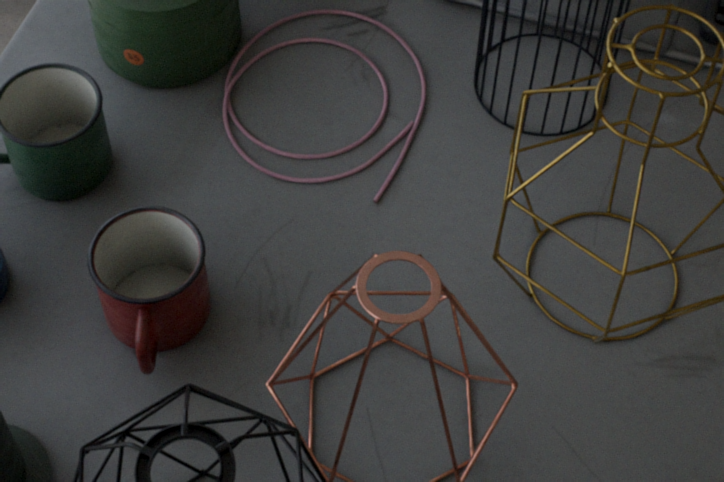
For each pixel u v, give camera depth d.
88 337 1.067
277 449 0.963
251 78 1.218
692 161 1.072
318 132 1.184
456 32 1.252
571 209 1.141
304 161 1.167
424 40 1.246
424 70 1.225
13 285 1.094
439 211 1.139
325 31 1.251
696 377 1.053
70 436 1.020
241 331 1.072
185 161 1.165
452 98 1.207
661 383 1.050
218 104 1.201
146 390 1.042
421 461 1.011
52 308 1.082
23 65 1.224
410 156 1.171
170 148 1.173
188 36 1.160
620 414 1.034
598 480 1.004
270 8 1.266
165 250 1.084
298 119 1.192
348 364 1.056
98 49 1.226
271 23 1.256
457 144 1.179
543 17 1.065
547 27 1.256
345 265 1.107
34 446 1.006
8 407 1.033
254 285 1.096
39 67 1.119
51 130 1.178
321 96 1.207
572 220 1.135
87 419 1.028
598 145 1.179
